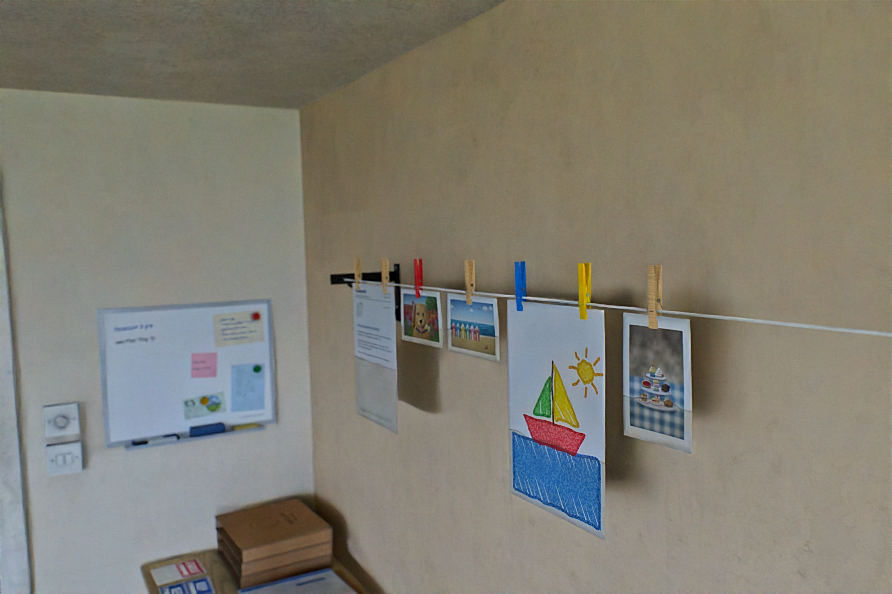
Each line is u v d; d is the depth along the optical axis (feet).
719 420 3.053
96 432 6.734
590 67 3.612
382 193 5.847
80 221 6.558
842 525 2.605
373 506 6.419
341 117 6.508
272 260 7.465
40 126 6.354
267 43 4.987
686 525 3.249
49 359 6.503
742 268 2.907
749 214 2.863
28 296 6.390
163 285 6.948
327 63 5.585
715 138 2.982
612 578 3.706
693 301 3.135
